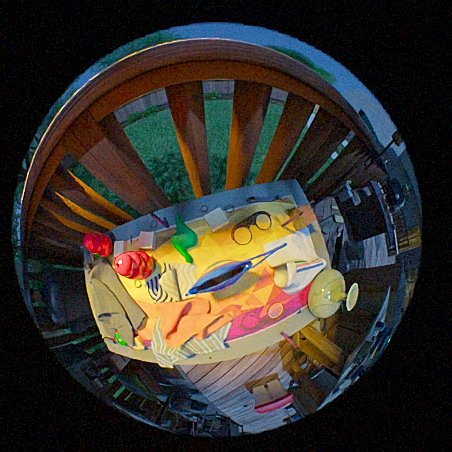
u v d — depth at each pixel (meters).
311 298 0.188
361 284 0.428
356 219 0.865
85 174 2.240
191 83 0.081
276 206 0.294
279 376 0.491
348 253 0.842
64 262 0.409
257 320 0.216
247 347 0.195
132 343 0.161
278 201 0.299
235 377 0.551
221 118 2.530
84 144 0.075
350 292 0.106
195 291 0.165
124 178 0.206
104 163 0.141
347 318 0.362
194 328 0.185
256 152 2.016
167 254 0.261
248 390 0.438
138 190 0.265
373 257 0.815
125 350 0.166
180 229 0.252
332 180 0.583
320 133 0.203
